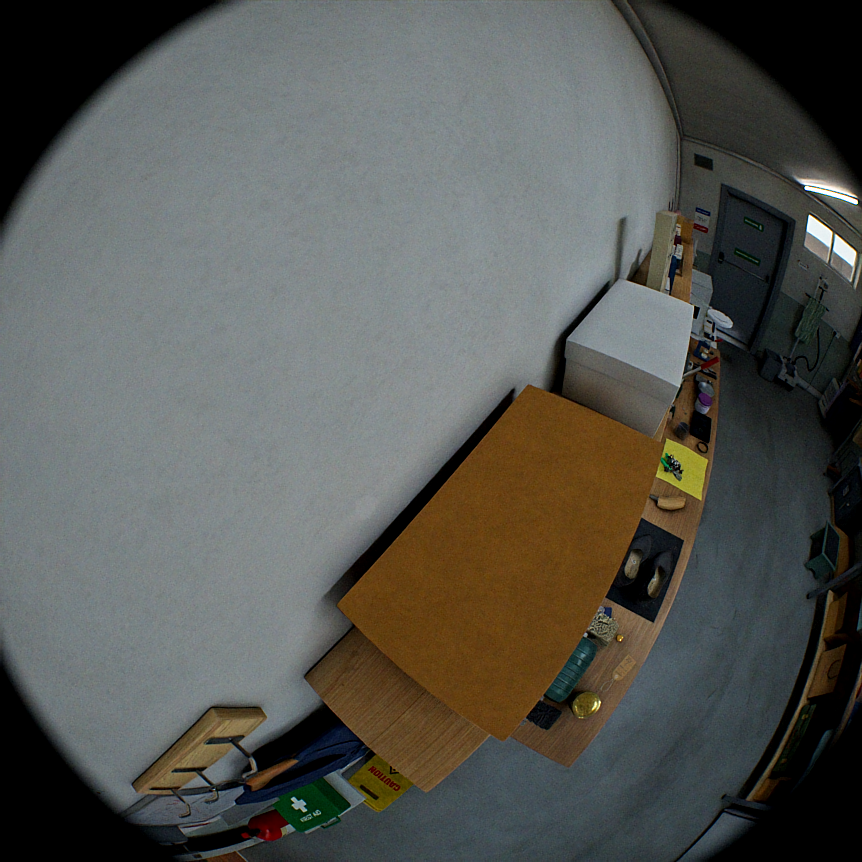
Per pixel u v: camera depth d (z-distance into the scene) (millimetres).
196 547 129
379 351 183
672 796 513
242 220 86
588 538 229
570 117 195
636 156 418
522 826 698
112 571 84
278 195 91
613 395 406
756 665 880
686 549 863
